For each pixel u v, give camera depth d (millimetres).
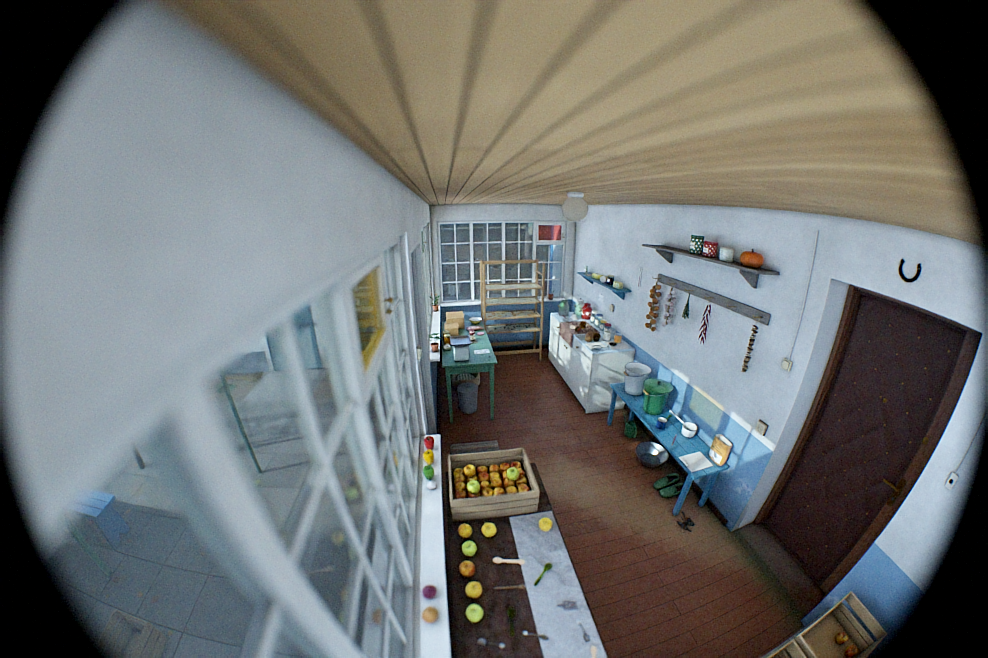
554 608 1129
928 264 739
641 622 1538
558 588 1218
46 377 72
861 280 1123
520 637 1018
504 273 5190
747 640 1243
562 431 3505
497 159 936
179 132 153
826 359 1536
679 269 2725
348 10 174
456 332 4123
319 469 536
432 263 4932
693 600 1603
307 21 175
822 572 1379
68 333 87
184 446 211
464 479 1787
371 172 810
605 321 4138
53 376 76
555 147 742
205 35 147
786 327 1659
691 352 2643
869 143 270
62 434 77
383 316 1198
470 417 3791
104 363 110
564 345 4318
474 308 5283
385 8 180
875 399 1232
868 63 123
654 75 288
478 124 545
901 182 355
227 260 232
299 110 347
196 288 193
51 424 72
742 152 541
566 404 4014
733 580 1662
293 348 470
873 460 1196
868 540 1112
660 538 2123
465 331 4329
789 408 1636
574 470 2928
